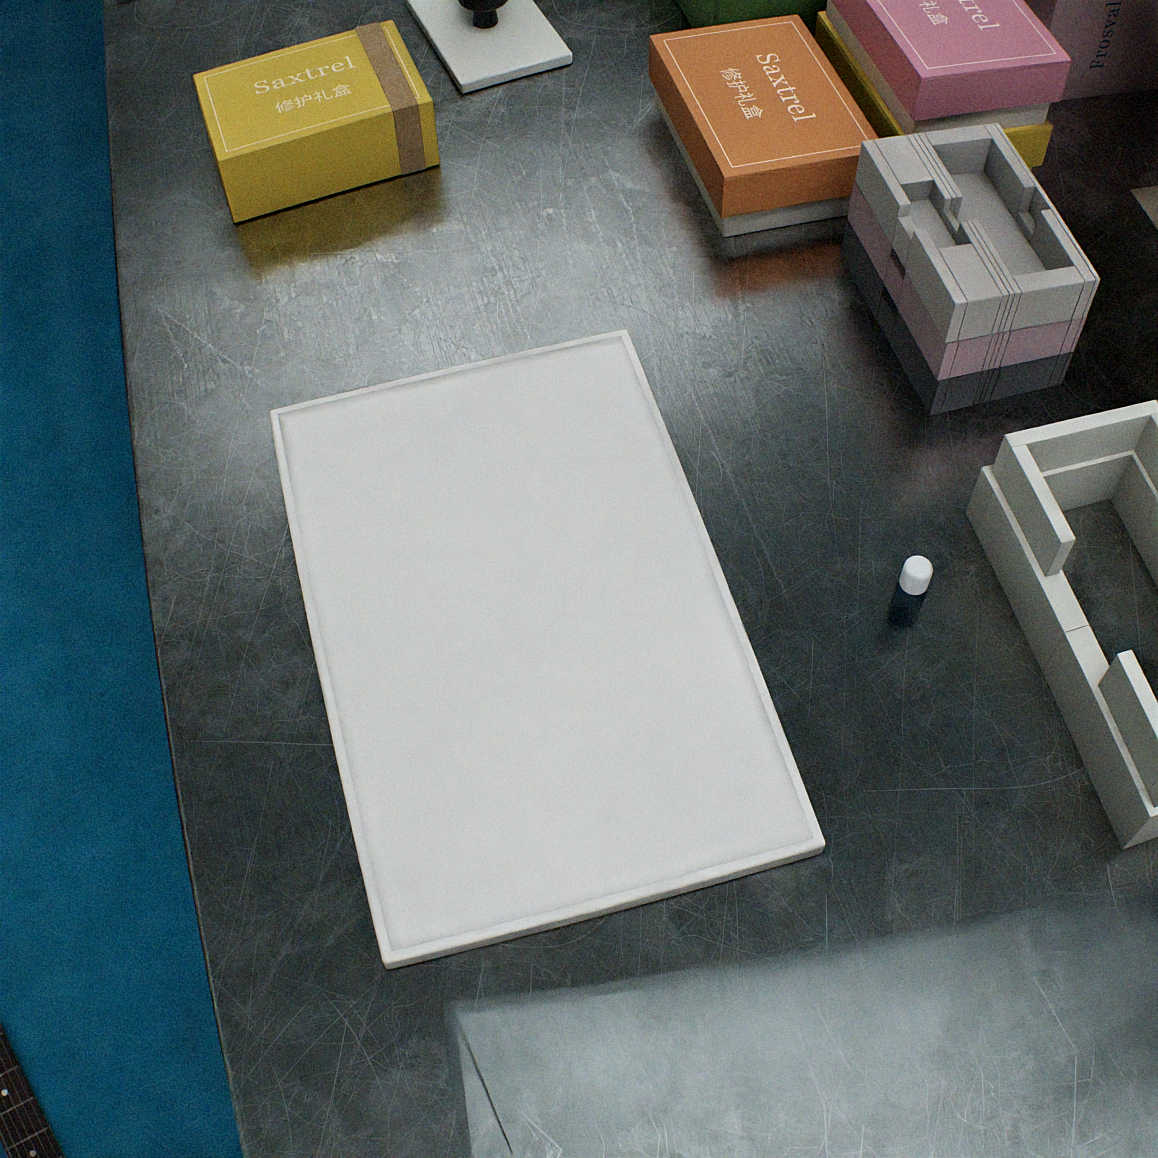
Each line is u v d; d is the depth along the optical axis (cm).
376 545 69.4
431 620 67.2
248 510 72.1
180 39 94.2
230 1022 58.0
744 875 61.3
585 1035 57.8
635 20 93.9
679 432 74.5
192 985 135.1
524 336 78.1
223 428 75.0
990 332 70.0
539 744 63.7
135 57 93.3
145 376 77.1
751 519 71.5
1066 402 75.5
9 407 174.9
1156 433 66.1
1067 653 63.4
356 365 77.2
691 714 64.4
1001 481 67.2
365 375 76.8
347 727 64.2
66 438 171.9
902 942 59.7
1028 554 65.5
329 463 72.1
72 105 208.1
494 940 59.4
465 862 60.7
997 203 74.8
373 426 73.4
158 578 70.0
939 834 62.4
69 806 145.4
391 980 59.1
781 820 61.6
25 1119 121.3
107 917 138.8
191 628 68.4
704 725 64.1
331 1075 56.8
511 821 61.8
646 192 84.2
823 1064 56.9
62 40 218.1
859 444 74.0
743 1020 58.0
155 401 76.1
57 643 156.2
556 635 66.7
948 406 74.7
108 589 160.0
